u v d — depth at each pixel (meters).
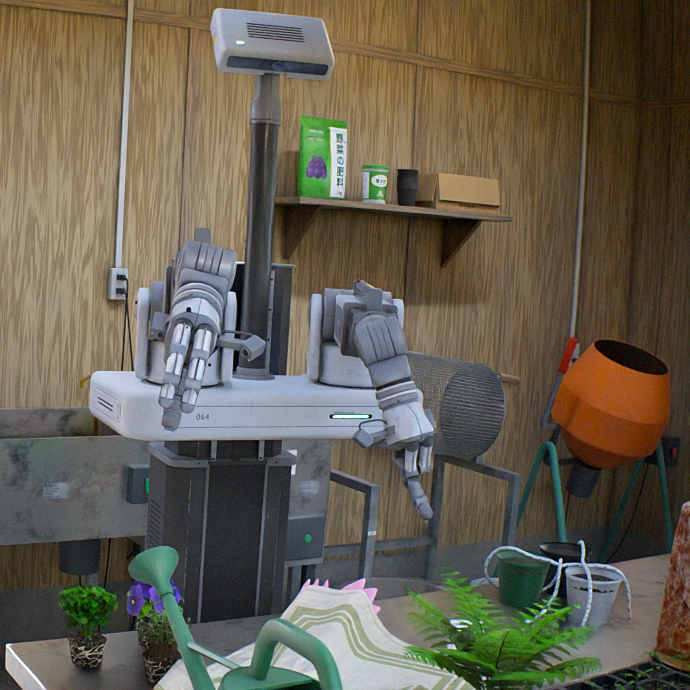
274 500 2.202
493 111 3.935
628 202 4.299
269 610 2.232
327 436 1.960
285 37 1.979
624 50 4.199
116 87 3.309
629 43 4.208
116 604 1.390
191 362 1.143
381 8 3.673
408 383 1.526
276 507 2.206
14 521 2.784
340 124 3.511
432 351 3.944
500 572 1.708
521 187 4.035
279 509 2.209
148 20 3.317
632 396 3.640
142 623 1.362
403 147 3.780
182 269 1.297
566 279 4.192
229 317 1.917
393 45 3.712
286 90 3.556
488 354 4.062
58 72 3.226
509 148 3.988
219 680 1.334
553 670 1.025
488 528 4.179
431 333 3.932
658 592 1.769
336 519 3.858
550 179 4.095
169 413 1.147
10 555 3.360
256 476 2.184
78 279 3.339
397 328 1.529
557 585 1.640
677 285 4.129
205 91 3.435
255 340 1.225
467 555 4.150
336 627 1.439
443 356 3.969
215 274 1.296
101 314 3.385
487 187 3.668
